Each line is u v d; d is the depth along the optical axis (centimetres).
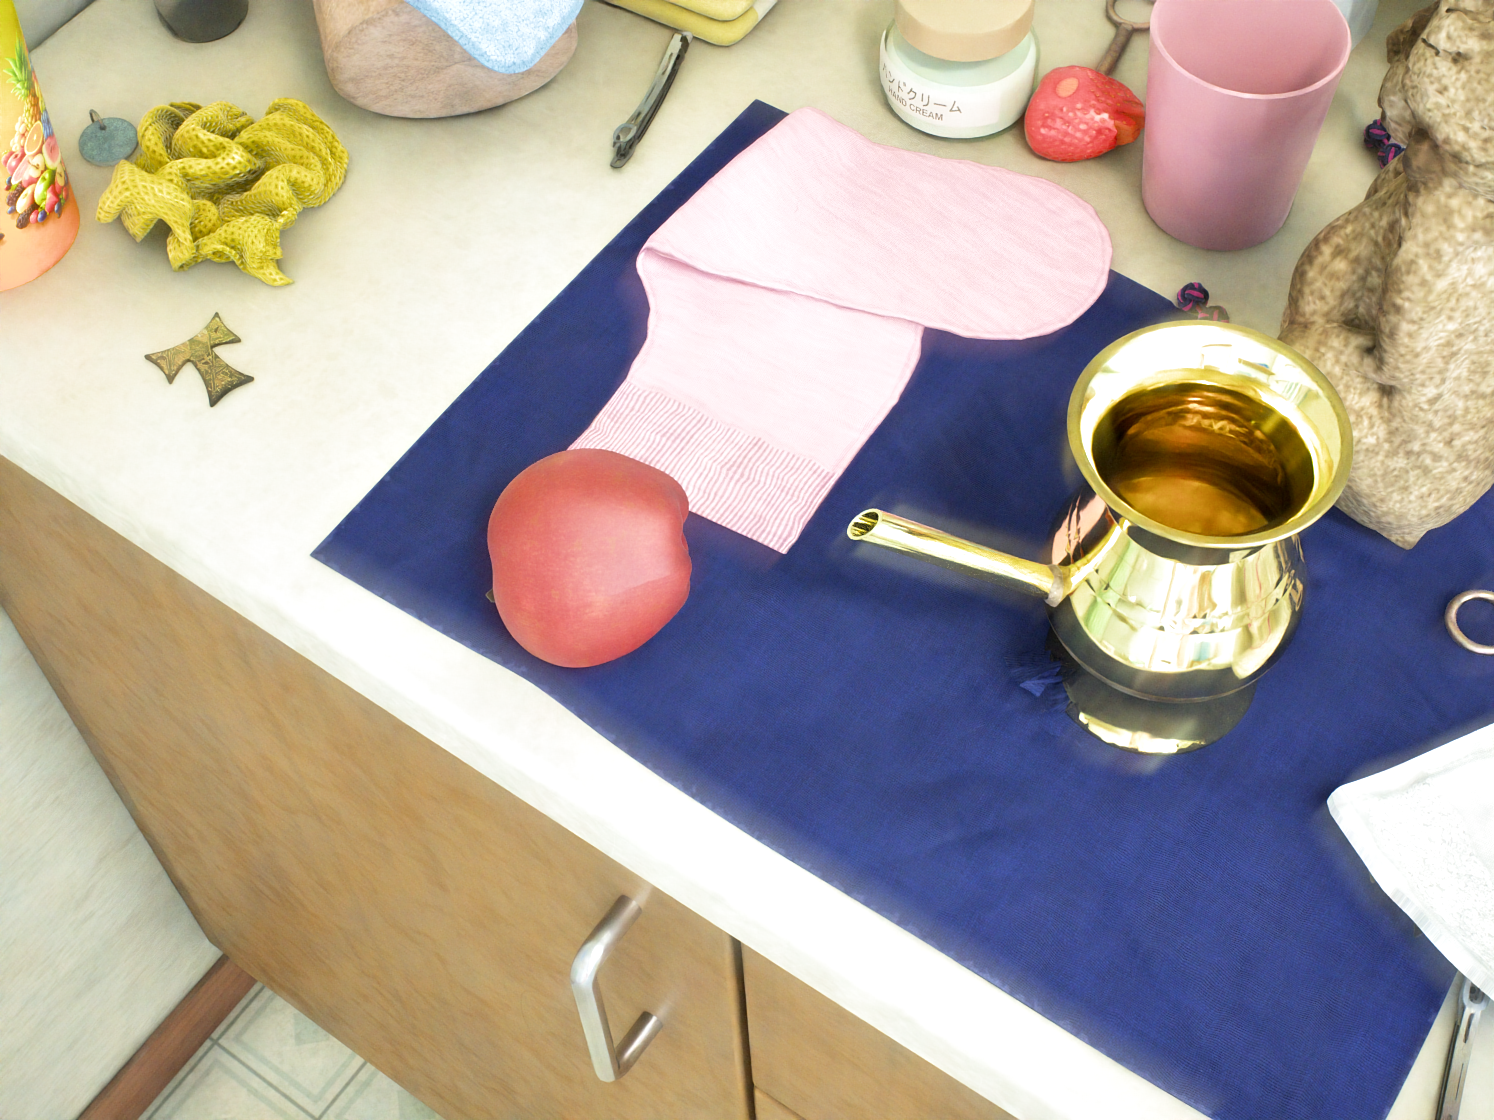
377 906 95.6
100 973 125.8
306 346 74.1
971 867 61.0
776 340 73.0
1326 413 55.1
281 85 82.4
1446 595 65.9
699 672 65.3
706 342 72.9
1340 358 60.5
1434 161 54.4
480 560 68.2
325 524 69.4
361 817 85.4
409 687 65.8
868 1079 69.2
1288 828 61.3
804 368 72.2
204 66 83.3
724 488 69.3
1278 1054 57.2
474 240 76.9
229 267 76.6
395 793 79.5
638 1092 90.6
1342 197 76.6
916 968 59.3
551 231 77.0
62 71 83.6
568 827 65.3
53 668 102.6
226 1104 138.1
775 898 60.8
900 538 55.3
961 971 59.2
